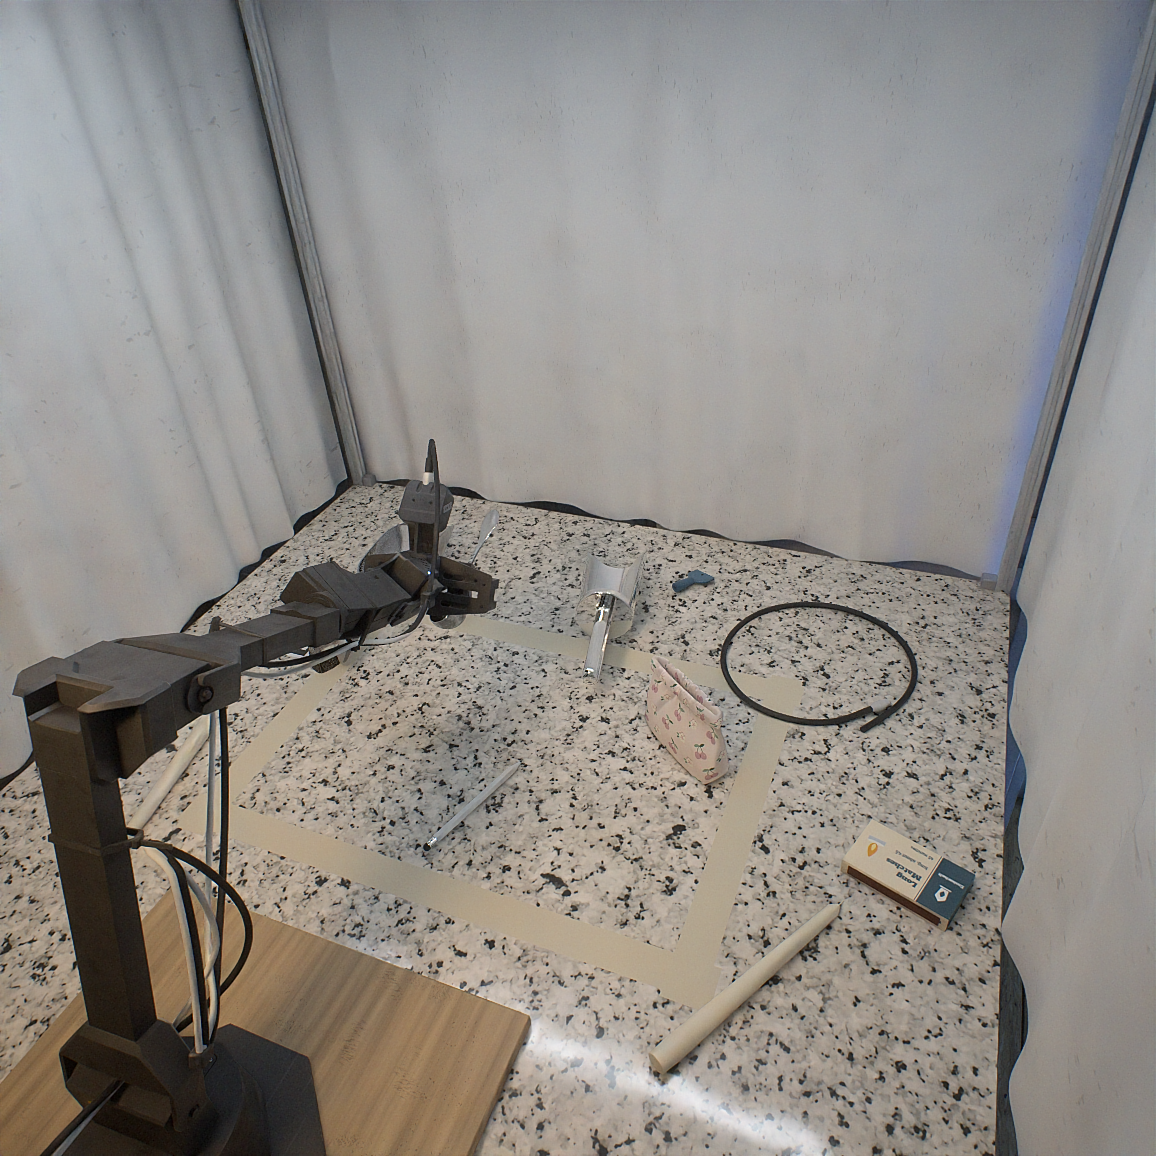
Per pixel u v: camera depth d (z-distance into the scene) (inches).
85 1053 24.31
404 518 36.45
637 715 43.78
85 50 40.48
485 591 37.46
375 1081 29.87
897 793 38.97
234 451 53.83
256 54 48.53
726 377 50.06
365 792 40.84
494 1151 28.43
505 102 46.39
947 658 45.76
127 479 46.26
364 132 49.94
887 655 46.22
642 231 47.60
